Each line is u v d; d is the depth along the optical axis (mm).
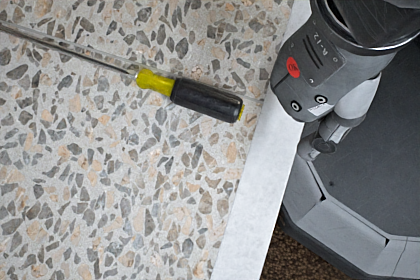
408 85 1337
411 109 1330
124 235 639
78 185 645
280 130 659
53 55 664
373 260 1322
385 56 459
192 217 643
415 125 1325
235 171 651
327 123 538
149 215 642
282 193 650
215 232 641
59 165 648
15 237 636
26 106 656
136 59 666
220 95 640
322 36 463
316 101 501
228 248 640
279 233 1542
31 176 645
